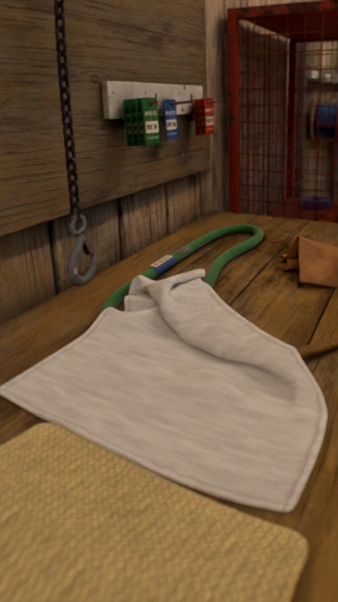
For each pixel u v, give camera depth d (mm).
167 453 411
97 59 798
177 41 1044
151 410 473
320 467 396
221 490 366
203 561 284
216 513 338
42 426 439
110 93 814
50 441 417
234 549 296
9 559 286
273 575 272
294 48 1913
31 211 688
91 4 770
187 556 288
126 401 487
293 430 442
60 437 425
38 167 694
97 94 805
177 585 266
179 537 308
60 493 345
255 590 262
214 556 289
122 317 638
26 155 671
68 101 669
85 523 313
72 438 425
